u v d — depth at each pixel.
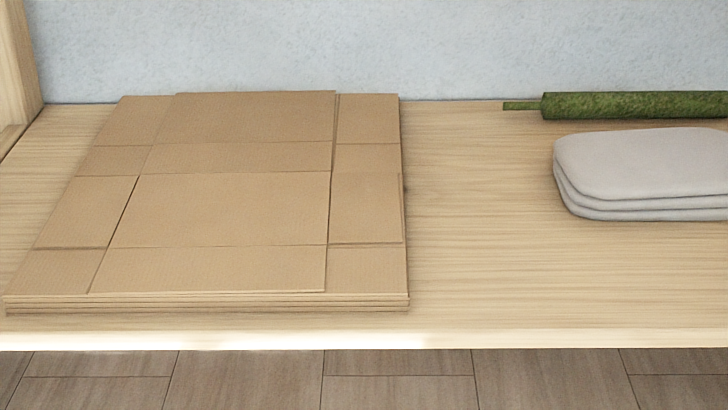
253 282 0.884
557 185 1.099
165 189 1.048
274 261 0.916
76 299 0.879
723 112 1.236
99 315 0.887
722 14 1.332
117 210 1.009
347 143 1.150
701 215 1.016
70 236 0.963
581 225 1.018
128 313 0.886
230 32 1.355
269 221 0.983
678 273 0.934
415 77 1.385
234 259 0.920
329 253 0.932
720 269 0.939
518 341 0.864
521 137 1.214
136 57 1.376
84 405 1.076
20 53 1.248
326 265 0.913
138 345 0.872
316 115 1.219
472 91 1.395
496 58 1.369
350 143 1.150
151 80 1.393
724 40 1.351
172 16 1.344
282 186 1.050
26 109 1.270
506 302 0.896
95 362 1.143
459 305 0.893
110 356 1.153
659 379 1.099
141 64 1.381
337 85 1.393
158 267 0.909
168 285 0.882
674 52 1.361
